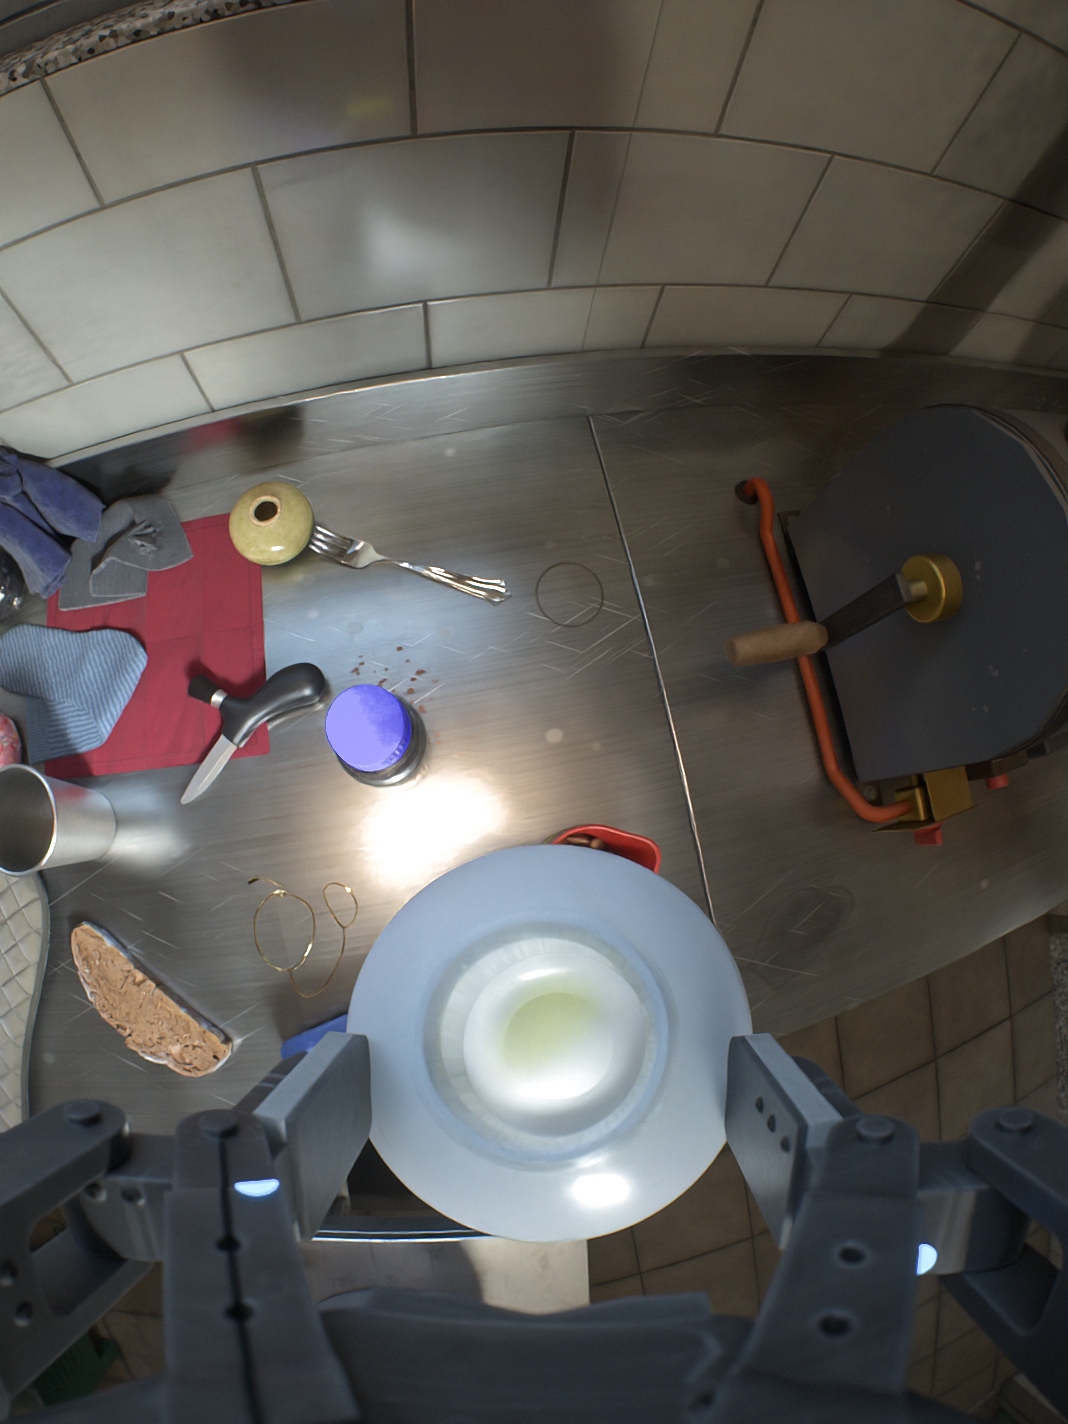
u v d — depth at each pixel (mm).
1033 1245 1162
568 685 563
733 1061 100
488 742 547
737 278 466
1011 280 457
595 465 614
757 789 553
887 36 231
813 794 556
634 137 322
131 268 333
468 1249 510
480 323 484
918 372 602
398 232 374
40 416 432
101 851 488
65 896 487
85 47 178
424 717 548
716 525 609
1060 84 229
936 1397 1014
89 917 485
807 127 311
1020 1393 913
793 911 531
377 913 509
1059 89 234
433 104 280
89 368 406
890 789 562
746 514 614
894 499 418
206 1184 53
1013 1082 1301
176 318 392
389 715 402
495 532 590
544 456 612
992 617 343
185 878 502
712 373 580
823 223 403
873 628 477
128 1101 449
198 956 488
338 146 296
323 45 227
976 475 331
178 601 554
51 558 492
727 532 608
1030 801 570
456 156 321
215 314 401
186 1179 53
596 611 580
